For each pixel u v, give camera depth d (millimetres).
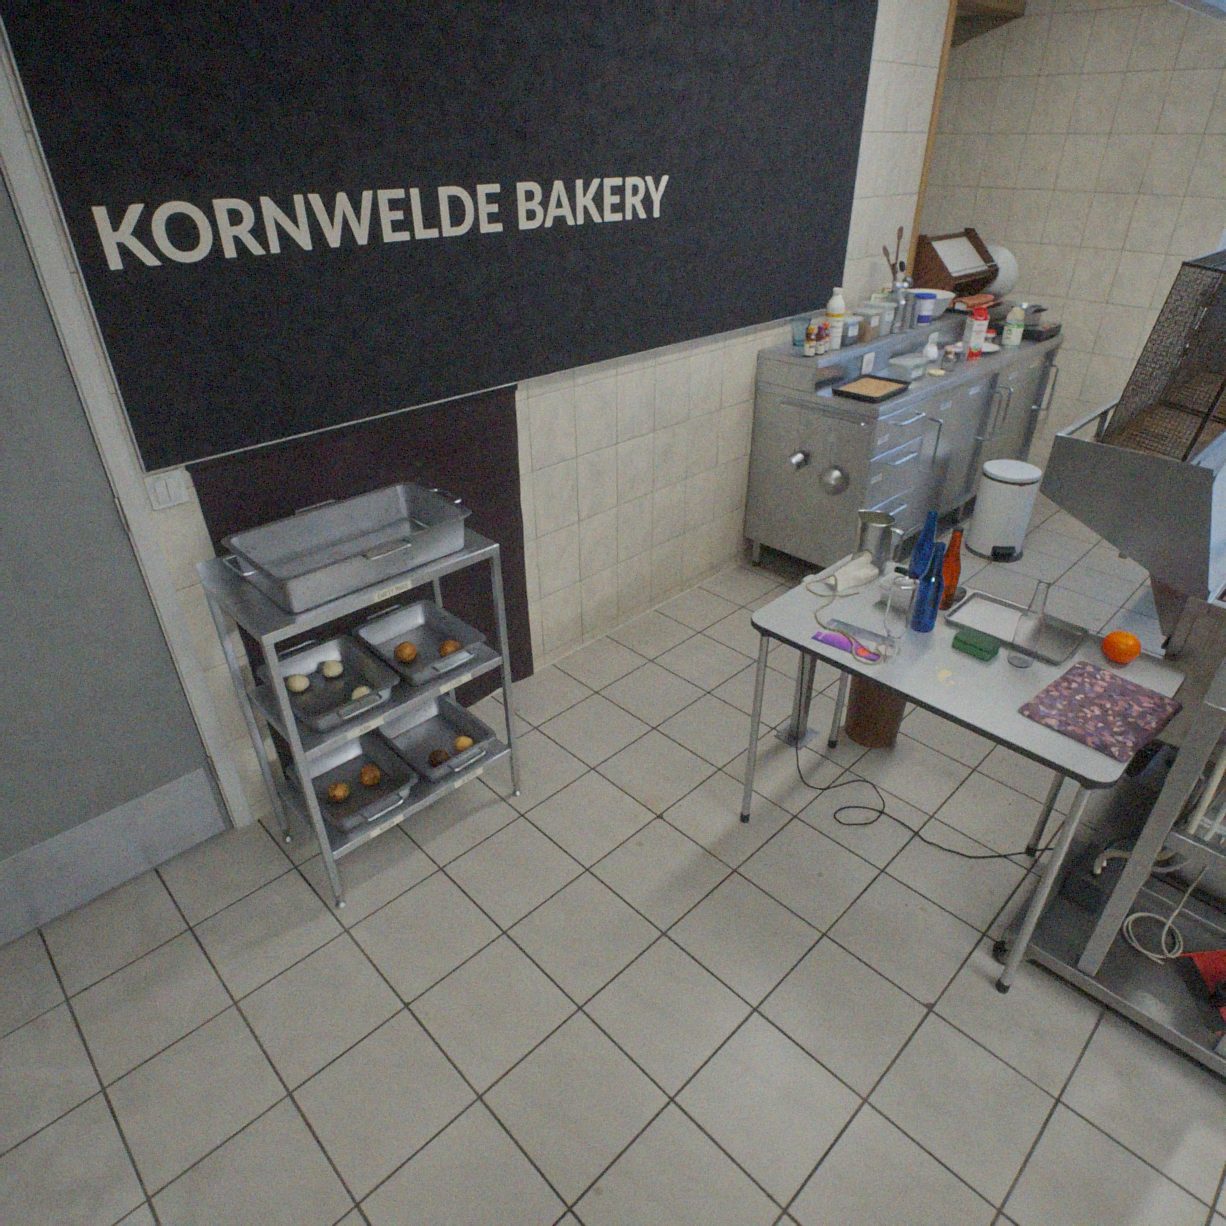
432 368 2266
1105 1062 1768
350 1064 1781
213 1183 1573
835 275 3507
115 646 1955
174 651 2054
